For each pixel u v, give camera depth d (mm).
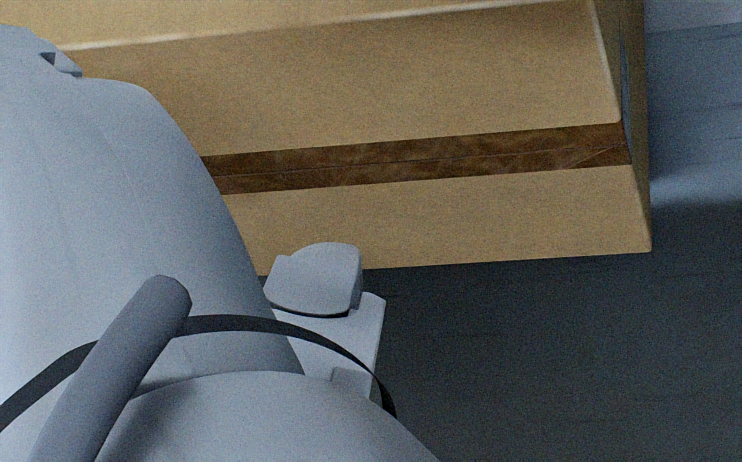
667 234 1082
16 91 209
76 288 175
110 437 151
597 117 770
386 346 1111
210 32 716
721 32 1140
